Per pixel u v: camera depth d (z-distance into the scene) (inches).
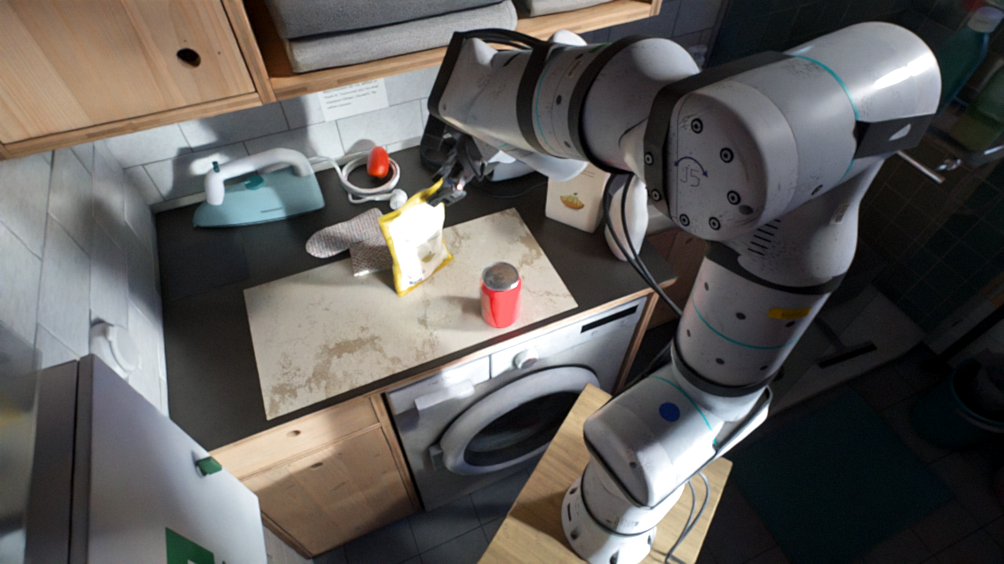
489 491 68.68
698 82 13.73
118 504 17.76
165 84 27.33
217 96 28.75
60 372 18.99
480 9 32.09
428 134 31.65
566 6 34.23
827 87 12.99
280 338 40.61
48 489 16.57
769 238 16.59
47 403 18.28
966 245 72.64
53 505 16.29
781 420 74.64
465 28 31.60
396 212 37.11
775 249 16.53
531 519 37.08
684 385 24.46
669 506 27.84
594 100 16.90
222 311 42.16
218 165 44.29
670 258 63.58
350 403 38.29
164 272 44.53
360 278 44.13
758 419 25.51
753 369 20.31
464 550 64.52
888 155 14.89
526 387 48.36
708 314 19.67
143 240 43.68
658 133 14.10
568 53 19.18
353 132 50.81
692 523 35.20
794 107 12.57
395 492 56.62
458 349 40.05
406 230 38.66
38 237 28.53
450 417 49.26
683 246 62.72
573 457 39.70
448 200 36.67
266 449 39.94
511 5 32.41
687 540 36.31
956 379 73.81
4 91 24.94
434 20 31.30
